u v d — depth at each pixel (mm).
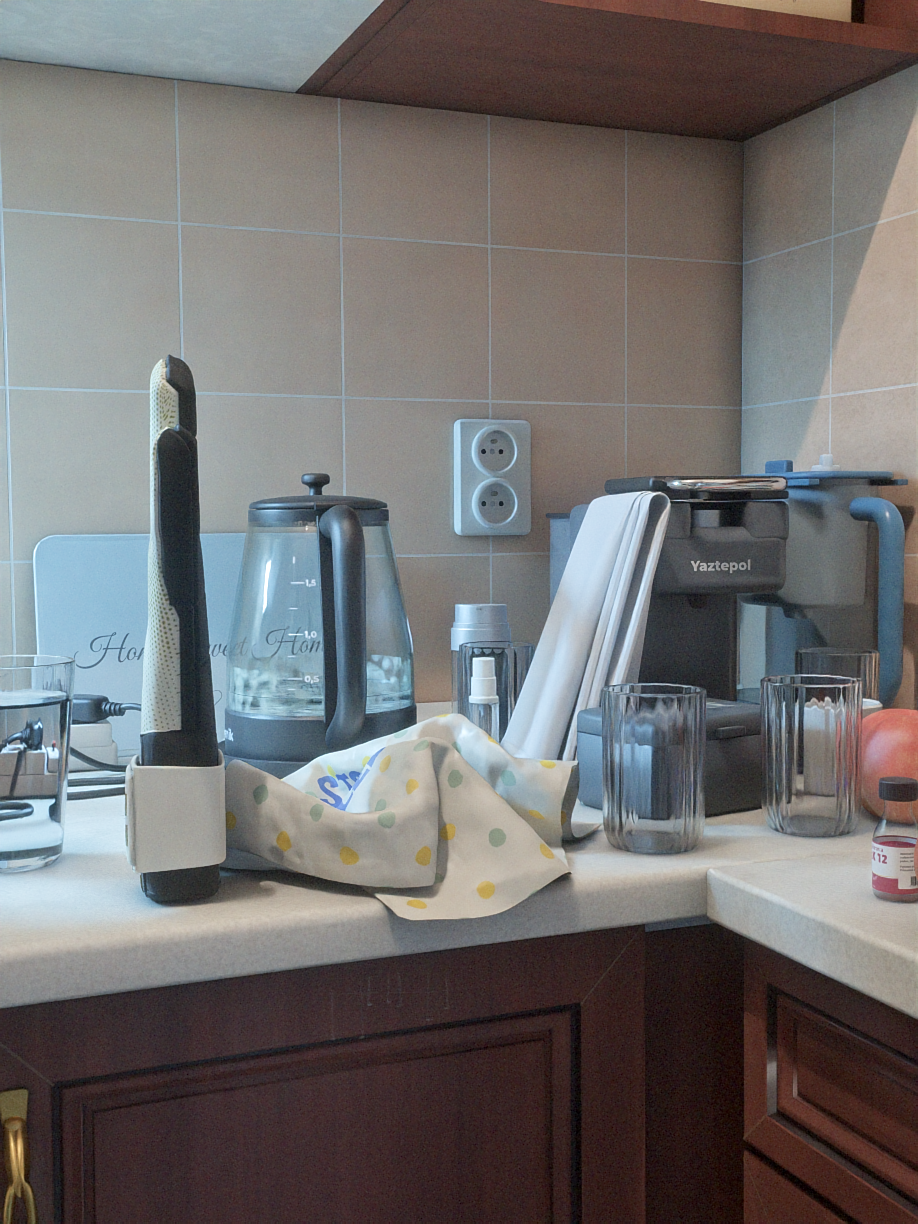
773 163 1471
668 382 1500
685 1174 913
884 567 1206
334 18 1140
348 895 793
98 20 1144
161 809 764
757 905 802
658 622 1234
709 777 989
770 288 1481
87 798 1078
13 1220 707
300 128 1337
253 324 1330
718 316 1518
